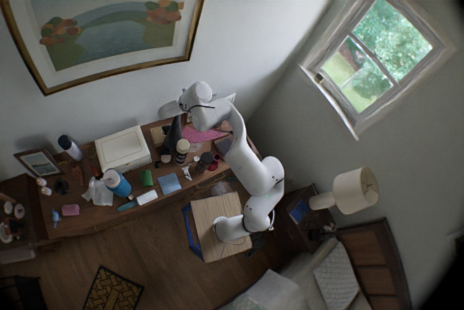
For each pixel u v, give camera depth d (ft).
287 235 4.202
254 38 2.807
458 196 1.048
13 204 1.740
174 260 4.167
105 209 2.337
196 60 2.634
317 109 4.042
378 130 2.757
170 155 3.211
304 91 4.227
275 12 2.429
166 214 4.875
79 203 2.214
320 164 4.362
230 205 3.450
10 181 1.909
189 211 5.133
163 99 3.051
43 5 0.789
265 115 5.795
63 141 2.069
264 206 1.658
